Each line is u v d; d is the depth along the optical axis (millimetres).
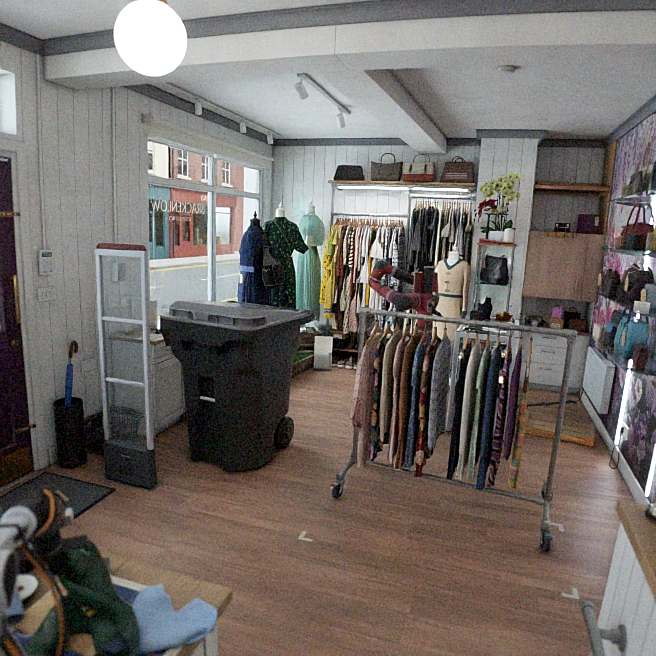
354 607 2247
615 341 3394
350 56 2514
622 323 3330
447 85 3657
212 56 2686
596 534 2868
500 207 5253
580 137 5183
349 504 3125
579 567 2566
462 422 2841
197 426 3531
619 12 2081
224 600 1218
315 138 6150
